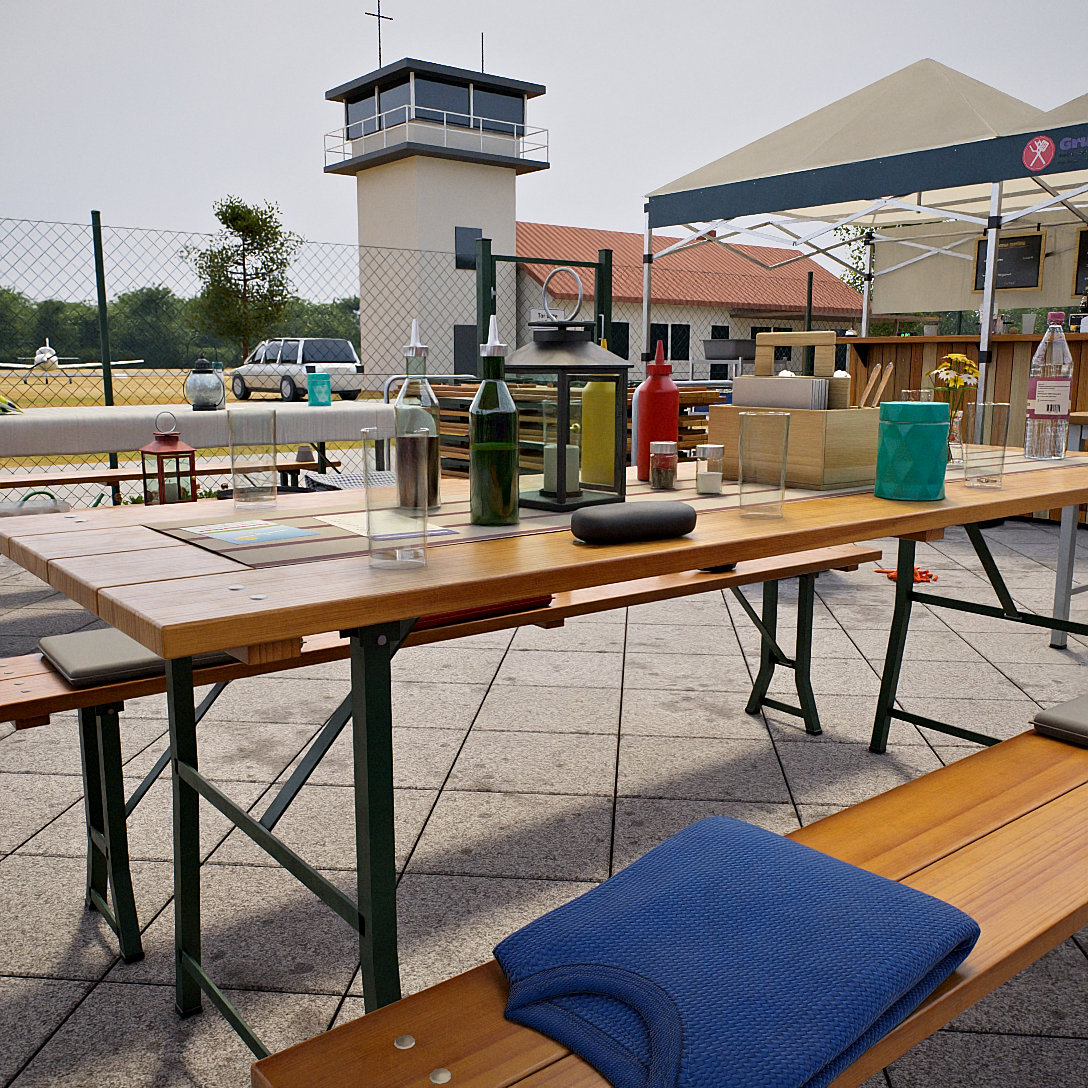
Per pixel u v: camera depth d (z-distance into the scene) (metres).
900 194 6.479
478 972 0.870
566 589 1.060
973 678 3.285
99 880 1.869
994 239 6.063
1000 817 1.168
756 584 4.656
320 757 1.294
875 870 1.045
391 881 1.051
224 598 0.906
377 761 1.021
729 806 2.337
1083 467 2.049
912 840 1.111
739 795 2.396
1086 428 3.473
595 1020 0.793
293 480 5.181
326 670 3.351
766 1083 0.693
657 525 1.194
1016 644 3.681
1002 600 2.325
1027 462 2.126
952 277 9.437
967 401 6.652
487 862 2.073
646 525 1.186
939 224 9.475
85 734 1.794
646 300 8.328
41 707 1.573
